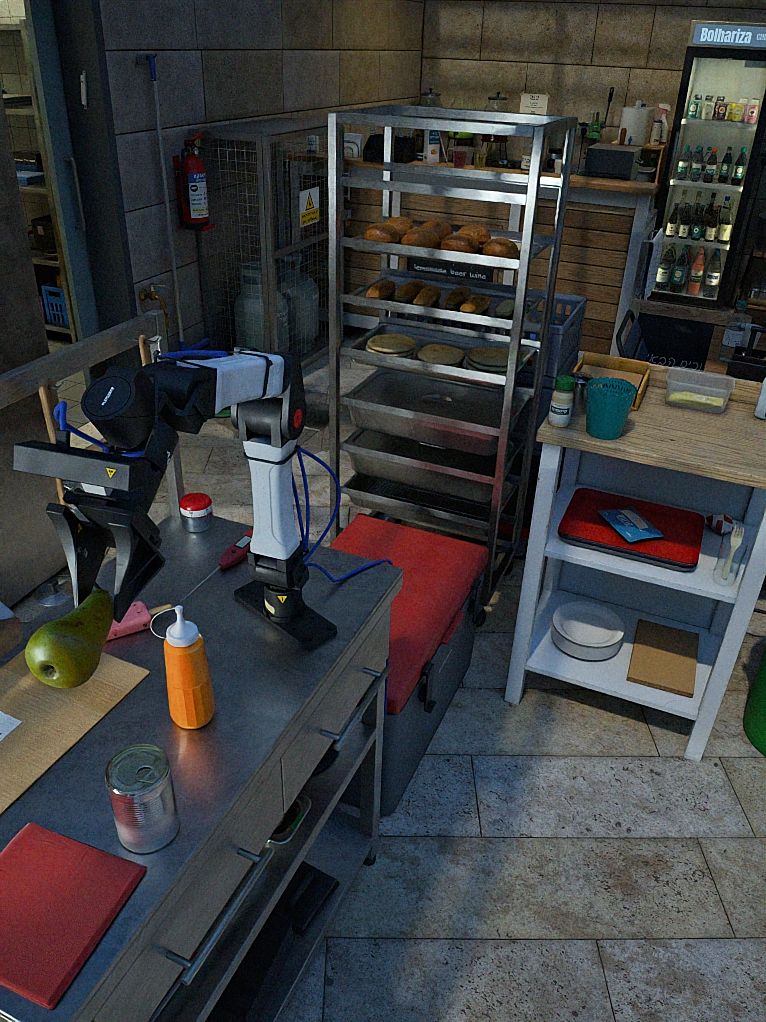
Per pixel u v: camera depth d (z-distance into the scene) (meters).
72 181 3.516
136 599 1.355
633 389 1.845
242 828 1.061
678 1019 1.585
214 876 1.013
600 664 2.277
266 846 1.376
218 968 1.189
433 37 6.026
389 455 2.464
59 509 0.764
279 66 4.408
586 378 1.940
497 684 2.424
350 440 2.576
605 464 2.314
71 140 3.453
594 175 4.479
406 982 1.642
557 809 2.031
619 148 4.198
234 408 1.101
